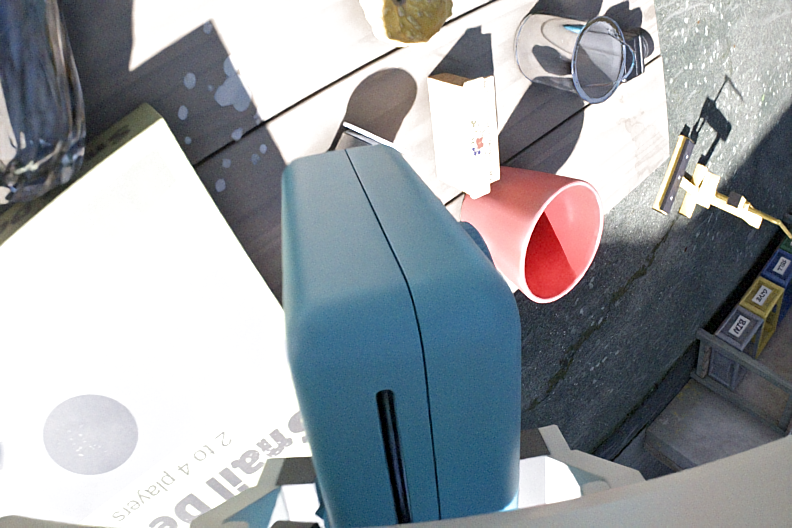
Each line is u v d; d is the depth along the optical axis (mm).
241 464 426
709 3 1933
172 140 309
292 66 396
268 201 428
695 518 79
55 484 338
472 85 431
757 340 2950
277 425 431
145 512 391
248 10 362
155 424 370
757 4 2186
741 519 75
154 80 346
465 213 527
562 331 2107
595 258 2049
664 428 3063
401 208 139
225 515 115
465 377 102
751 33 2226
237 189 410
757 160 2708
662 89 654
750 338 2785
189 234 336
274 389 416
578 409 2449
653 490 91
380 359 98
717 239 2695
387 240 124
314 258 118
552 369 2174
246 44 371
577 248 527
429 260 111
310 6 385
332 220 137
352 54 418
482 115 447
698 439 2917
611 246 2084
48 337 305
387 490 109
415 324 99
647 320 2513
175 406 374
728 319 2937
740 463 90
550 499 128
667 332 2716
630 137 648
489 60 490
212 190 399
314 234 130
